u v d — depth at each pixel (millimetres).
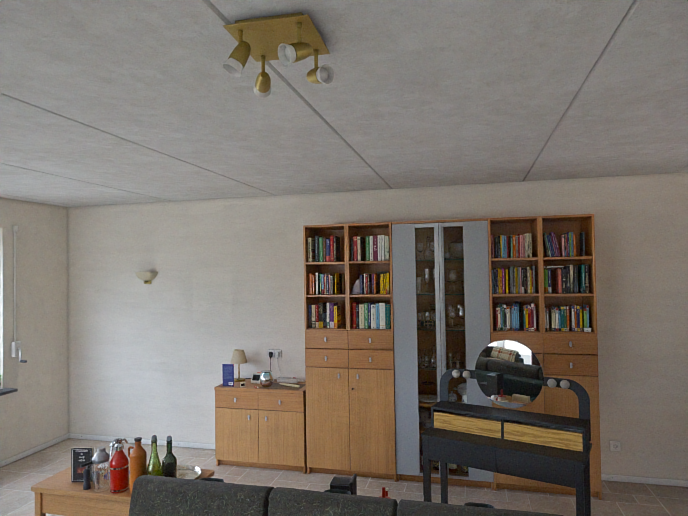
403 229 4366
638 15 1539
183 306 5354
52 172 3765
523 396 3304
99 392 5594
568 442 2993
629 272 4304
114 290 5569
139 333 5481
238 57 1507
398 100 2282
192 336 5322
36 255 5311
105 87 2060
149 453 5141
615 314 4326
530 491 4126
